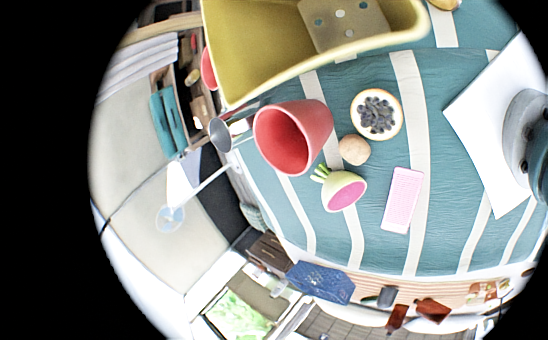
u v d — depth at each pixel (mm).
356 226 416
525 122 88
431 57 172
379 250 409
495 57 105
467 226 259
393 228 311
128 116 709
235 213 2125
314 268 663
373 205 356
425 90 203
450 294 407
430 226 310
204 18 110
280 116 294
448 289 395
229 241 2000
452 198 256
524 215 154
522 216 158
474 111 165
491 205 209
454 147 218
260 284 1439
